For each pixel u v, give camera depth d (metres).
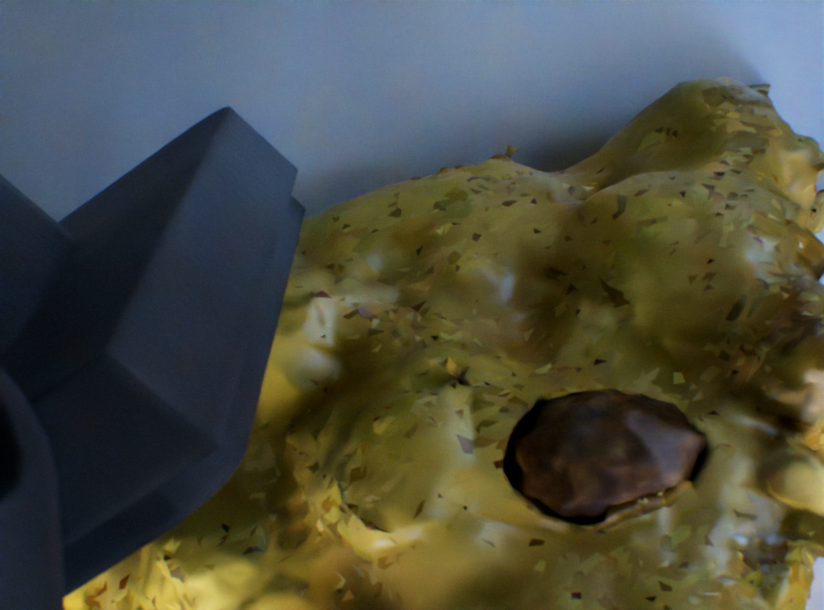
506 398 0.081
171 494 0.055
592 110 0.102
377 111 0.101
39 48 0.098
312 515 0.082
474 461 0.079
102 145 0.100
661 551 0.076
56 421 0.052
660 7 0.100
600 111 0.102
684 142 0.089
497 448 0.079
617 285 0.083
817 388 0.079
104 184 0.101
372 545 0.080
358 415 0.082
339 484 0.080
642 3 0.100
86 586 0.092
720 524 0.077
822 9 0.101
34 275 0.071
